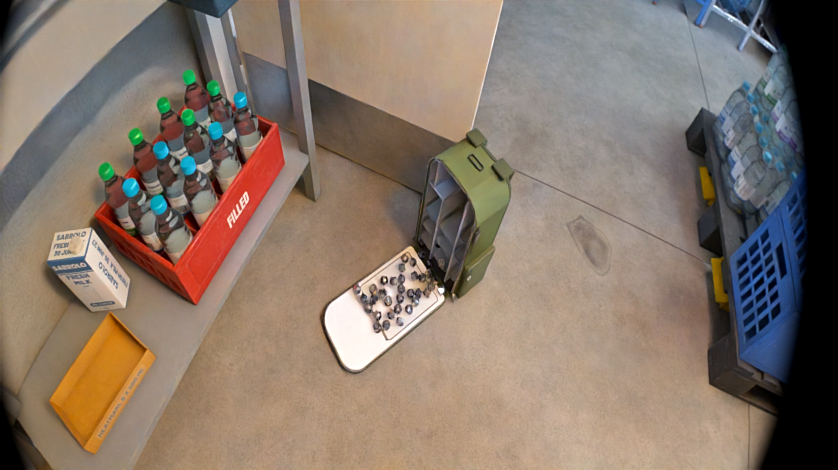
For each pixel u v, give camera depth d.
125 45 0.834
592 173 1.405
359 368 0.980
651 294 1.163
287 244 1.163
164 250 0.829
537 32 1.858
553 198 1.330
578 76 1.704
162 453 0.851
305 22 1.049
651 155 1.486
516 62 1.714
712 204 1.252
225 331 1.016
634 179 1.409
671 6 2.208
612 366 1.039
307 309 1.065
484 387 0.993
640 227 1.295
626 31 1.965
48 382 0.729
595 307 1.129
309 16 1.030
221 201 0.843
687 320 1.123
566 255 1.215
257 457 0.871
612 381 1.017
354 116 1.195
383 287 1.096
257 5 1.081
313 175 1.170
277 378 0.967
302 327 1.039
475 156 0.903
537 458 0.911
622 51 1.856
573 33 1.889
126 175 0.861
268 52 1.183
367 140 1.238
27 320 0.743
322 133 1.314
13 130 0.353
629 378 1.023
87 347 0.746
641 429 0.953
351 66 1.078
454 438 0.926
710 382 1.013
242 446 0.880
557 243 1.236
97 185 0.864
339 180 1.302
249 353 0.992
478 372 1.011
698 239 1.289
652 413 0.975
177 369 0.781
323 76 1.148
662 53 1.898
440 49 0.926
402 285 1.083
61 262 0.682
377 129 1.187
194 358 0.972
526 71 1.686
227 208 0.868
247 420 0.910
